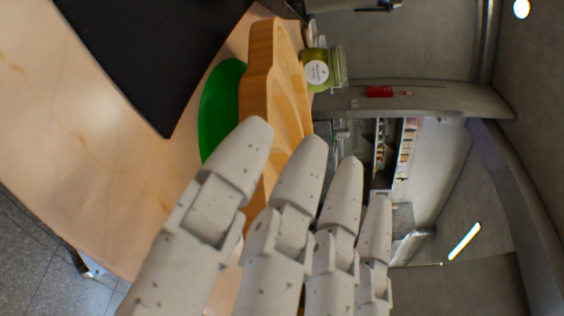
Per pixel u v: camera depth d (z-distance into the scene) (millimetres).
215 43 153
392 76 2338
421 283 1478
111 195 80
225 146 53
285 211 57
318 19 2082
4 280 294
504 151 1576
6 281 299
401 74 2286
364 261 71
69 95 58
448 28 1694
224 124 157
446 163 3006
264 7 262
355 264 61
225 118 157
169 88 112
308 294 53
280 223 53
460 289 1281
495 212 1882
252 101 131
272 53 139
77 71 59
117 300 799
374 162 2958
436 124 2601
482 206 2241
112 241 77
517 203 1256
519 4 906
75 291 579
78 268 634
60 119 55
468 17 1495
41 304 399
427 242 4488
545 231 870
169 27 105
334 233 65
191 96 132
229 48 182
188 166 136
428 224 4271
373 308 54
